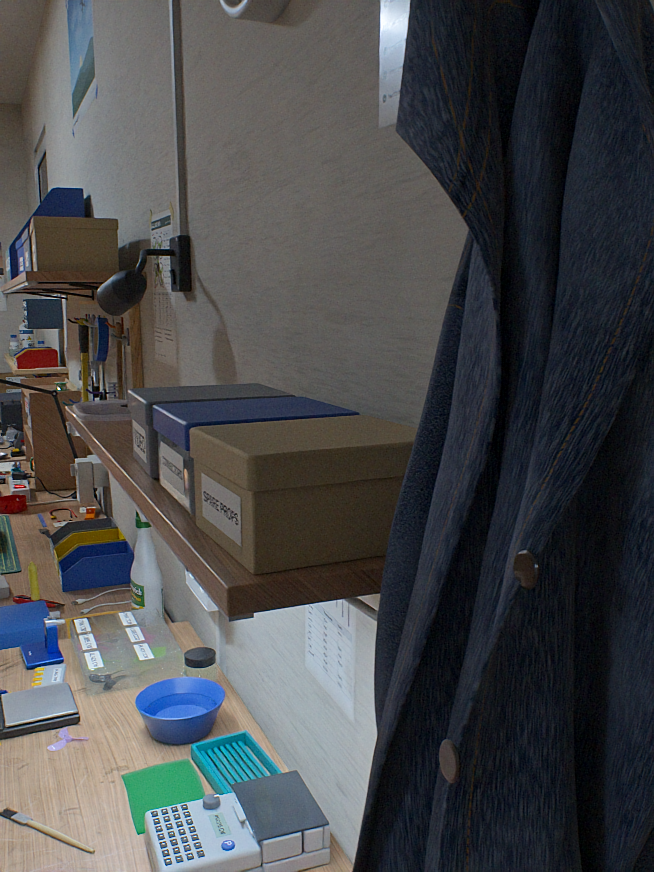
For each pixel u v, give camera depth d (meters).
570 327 0.361
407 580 0.465
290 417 0.690
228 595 0.509
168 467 0.741
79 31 2.481
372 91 0.757
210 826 0.883
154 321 1.755
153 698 1.181
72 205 2.515
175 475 0.716
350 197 0.816
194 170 1.362
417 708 0.439
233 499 0.555
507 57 0.400
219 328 1.291
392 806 0.447
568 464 0.356
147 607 1.643
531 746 0.376
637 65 0.331
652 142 0.344
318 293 0.910
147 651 1.317
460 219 0.637
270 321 1.065
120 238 2.079
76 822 0.955
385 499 0.562
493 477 0.421
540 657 0.378
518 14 0.397
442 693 0.436
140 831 0.937
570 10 0.373
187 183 1.412
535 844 0.374
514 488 0.388
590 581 0.415
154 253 1.430
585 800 0.419
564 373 0.362
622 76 0.354
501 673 0.376
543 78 0.371
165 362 1.679
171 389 0.913
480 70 0.378
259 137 1.053
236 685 1.350
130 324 1.897
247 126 1.094
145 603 1.642
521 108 0.377
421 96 0.375
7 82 4.556
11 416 4.058
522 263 0.379
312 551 0.545
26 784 1.032
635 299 0.356
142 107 1.714
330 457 0.537
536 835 0.374
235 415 0.699
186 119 1.387
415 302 0.711
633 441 0.374
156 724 1.102
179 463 0.697
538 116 0.372
